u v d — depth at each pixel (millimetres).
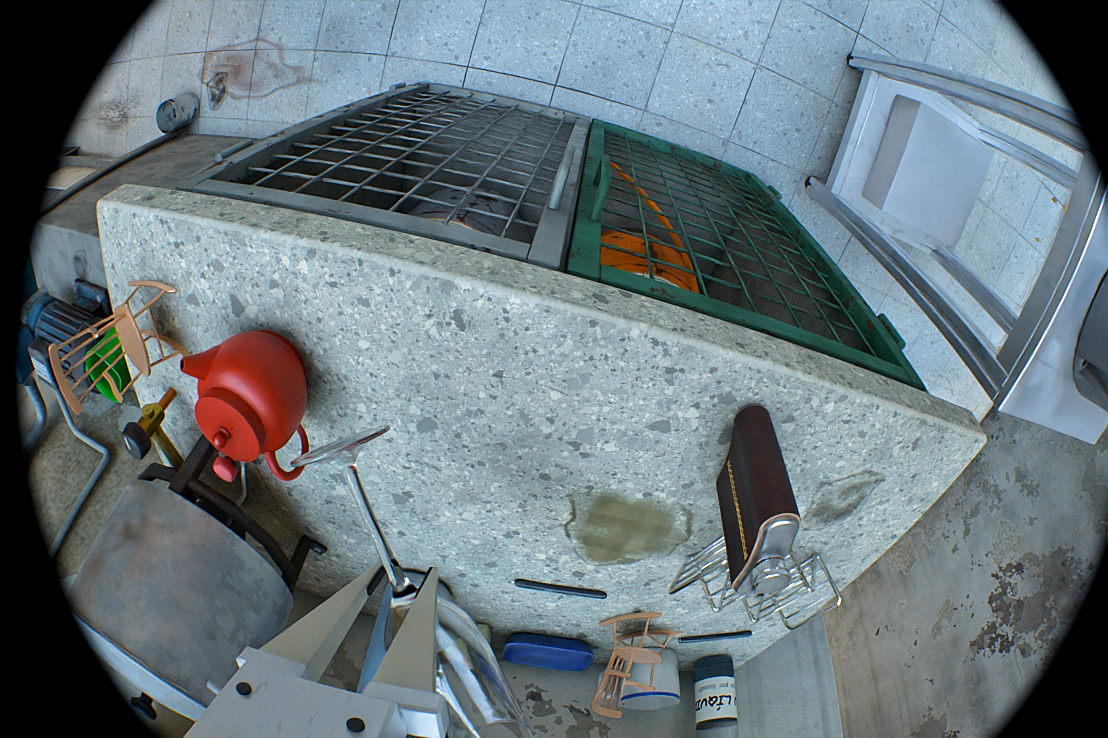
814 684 716
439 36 907
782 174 1057
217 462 354
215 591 315
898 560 1716
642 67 941
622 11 865
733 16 846
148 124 958
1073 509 900
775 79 922
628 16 871
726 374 347
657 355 341
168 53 832
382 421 394
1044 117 332
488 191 1071
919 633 1419
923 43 786
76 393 675
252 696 112
